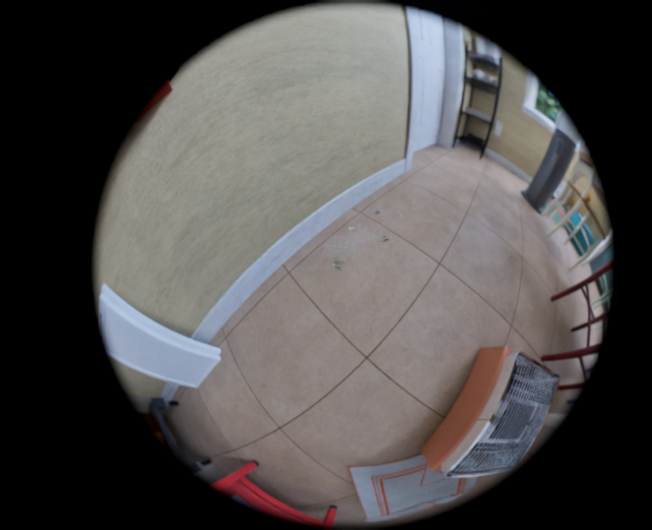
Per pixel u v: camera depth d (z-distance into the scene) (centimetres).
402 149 60.4
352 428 23.7
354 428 23.7
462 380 25.9
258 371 32.6
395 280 43.2
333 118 29.4
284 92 16.1
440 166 78.2
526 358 14.3
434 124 81.6
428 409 23.9
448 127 83.6
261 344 37.0
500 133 69.4
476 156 96.1
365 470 14.4
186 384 20.7
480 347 29.2
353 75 20.0
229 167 20.7
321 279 46.0
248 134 18.8
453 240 47.9
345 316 39.7
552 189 30.7
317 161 36.9
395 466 14.3
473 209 55.5
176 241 17.9
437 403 24.3
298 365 33.7
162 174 8.2
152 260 12.8
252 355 35.1
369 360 33.2
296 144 28.8
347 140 38.2
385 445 19.7
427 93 50.1
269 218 37.5
